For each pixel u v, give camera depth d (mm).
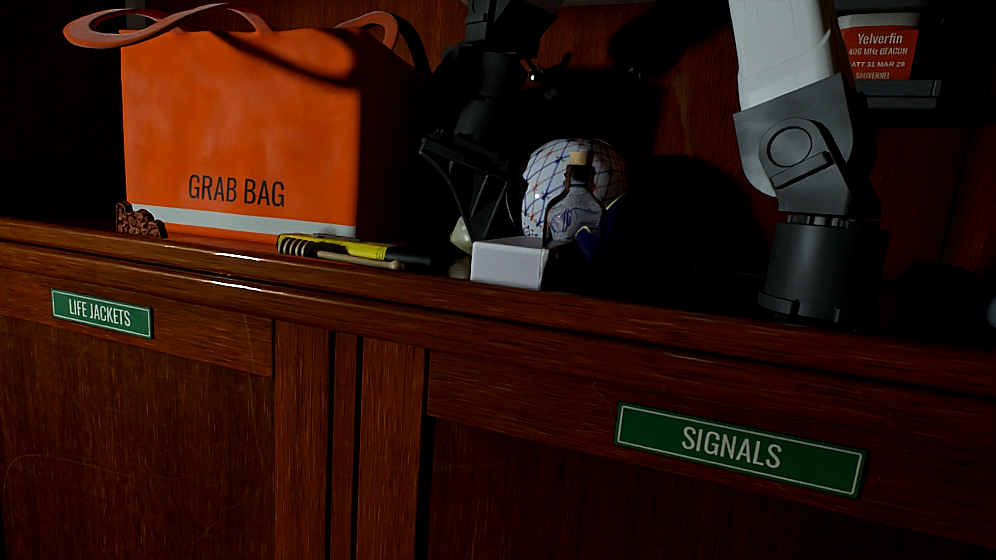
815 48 289
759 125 311
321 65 476
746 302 392
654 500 278
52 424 452
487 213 520
